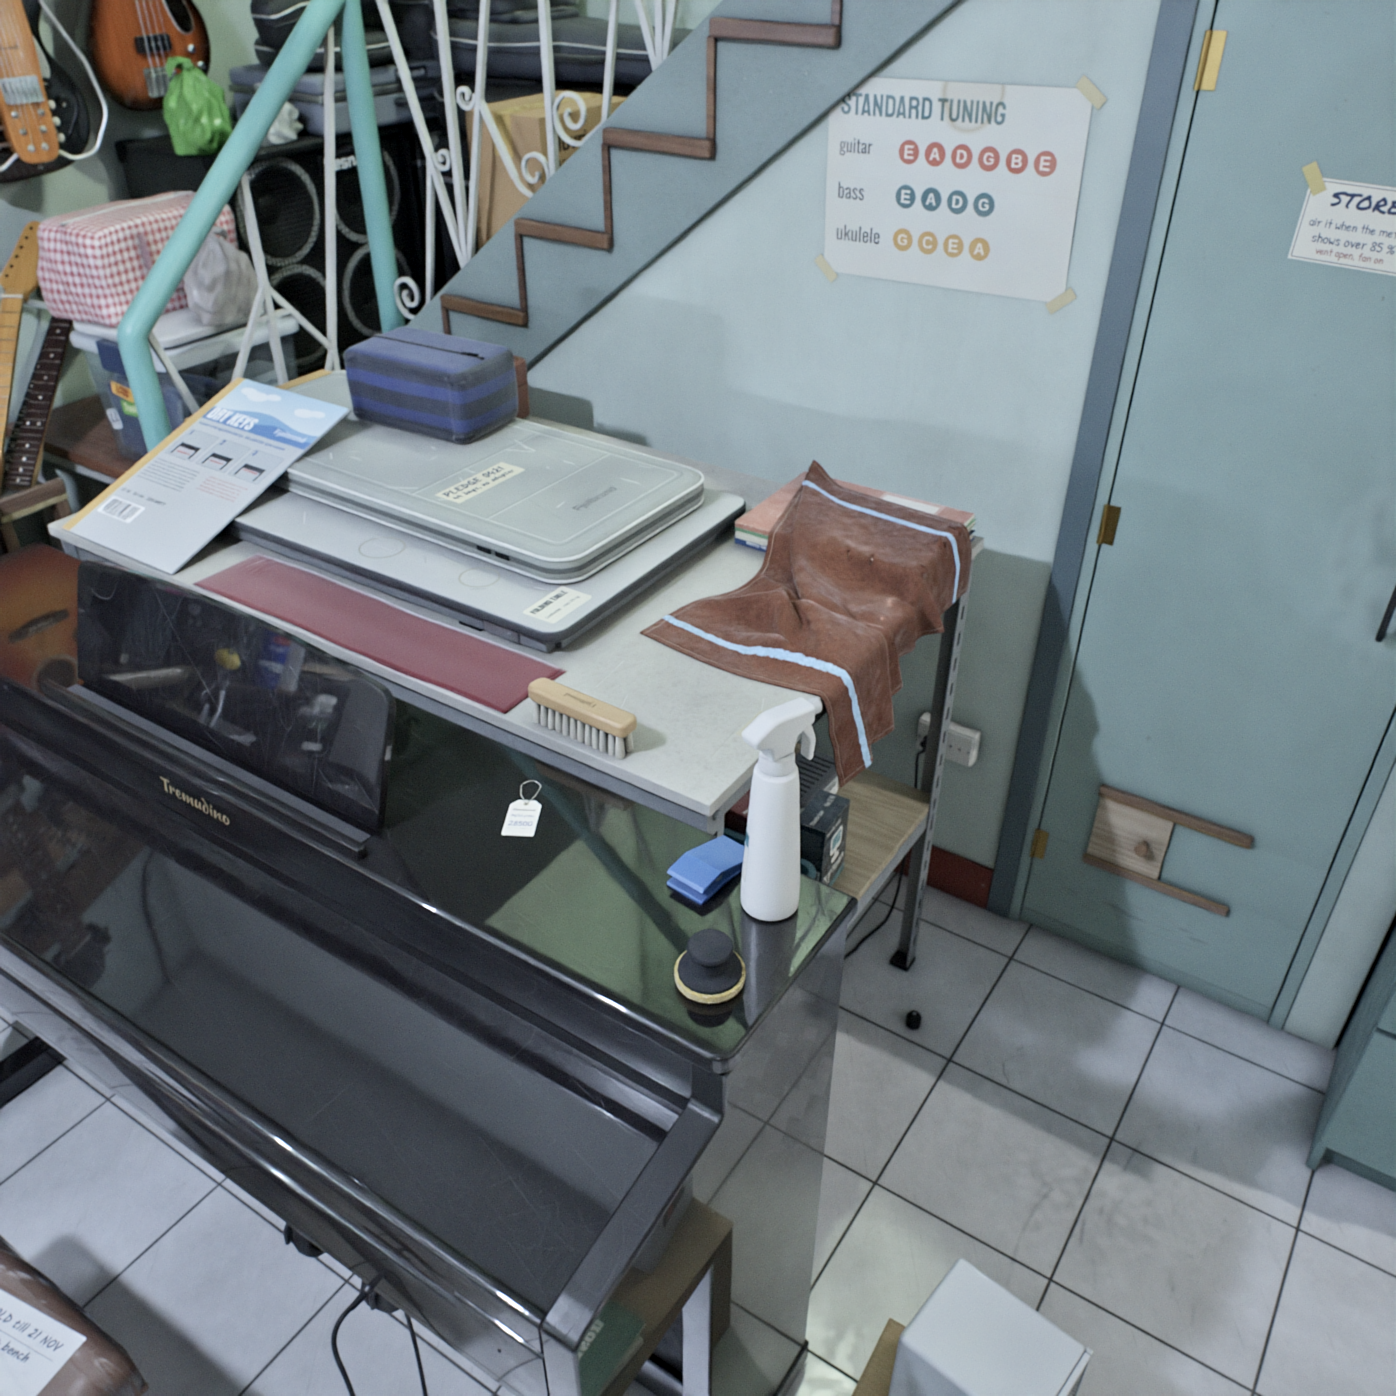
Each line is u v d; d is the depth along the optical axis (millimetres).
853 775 1628
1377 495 1731
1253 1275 1877
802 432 2228
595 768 1439
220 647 1387
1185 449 1851
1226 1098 2149
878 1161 2041
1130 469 1915
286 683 1338
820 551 1754
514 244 2364
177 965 1345
